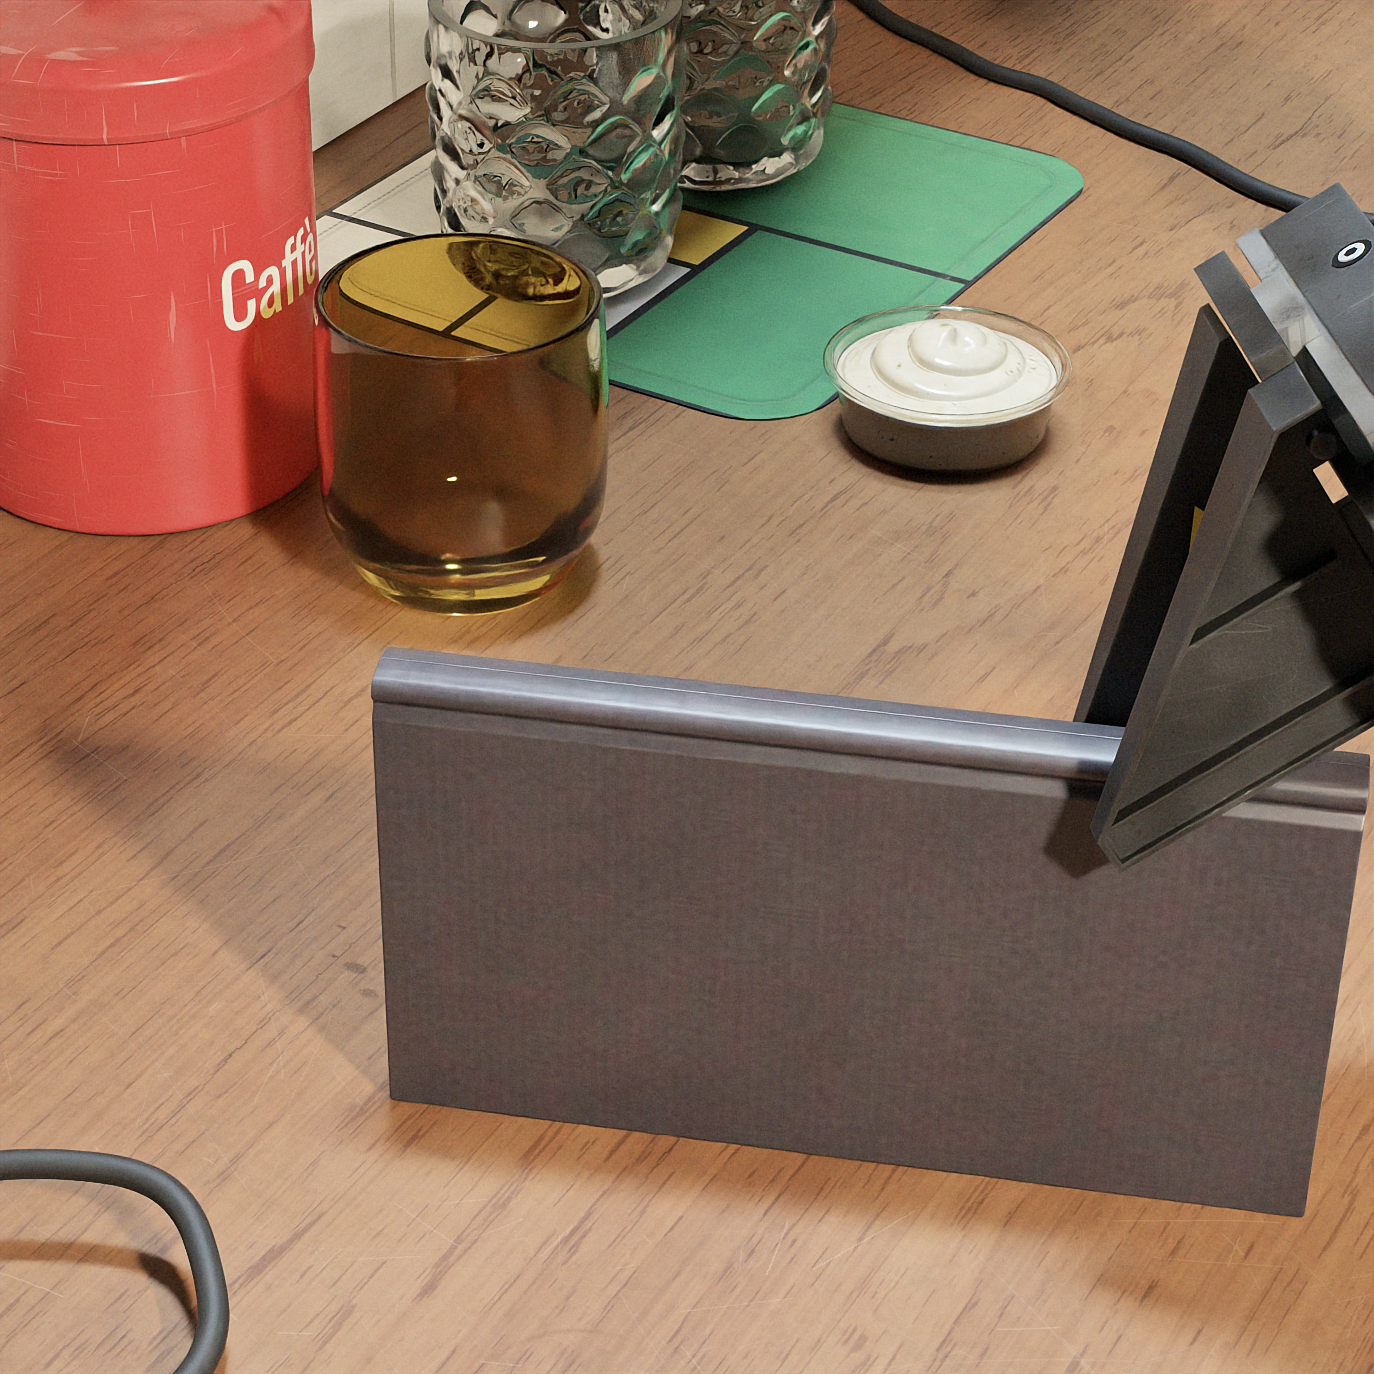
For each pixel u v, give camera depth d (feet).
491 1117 2.367
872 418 3.144
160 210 2.871
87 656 2.874
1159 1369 2.165
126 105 2.803
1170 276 3.538
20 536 3.044
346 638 2.904
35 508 3.045
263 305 2.981
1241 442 1.981
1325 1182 2.322
